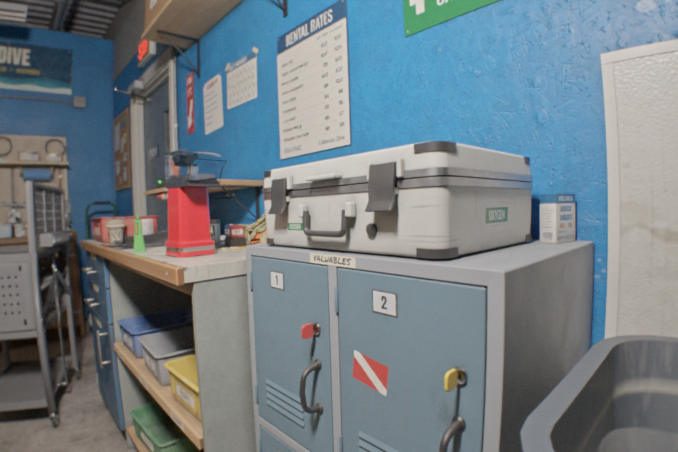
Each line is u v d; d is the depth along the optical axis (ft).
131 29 10.535
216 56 6.402
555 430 1.222
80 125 11.733
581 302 2.234
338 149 4.255
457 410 1.640
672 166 2.049
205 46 6.721
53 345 9.527
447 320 1.663
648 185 2.159
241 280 3.010
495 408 1.504
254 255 2.898
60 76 11.243
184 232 3.298
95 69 11.951
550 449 1.075
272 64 5.143
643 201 2.186
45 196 6.149
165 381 3.754
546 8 2.536
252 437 3.083
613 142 2.290
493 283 1.496
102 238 5.380
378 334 1.975
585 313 2.311
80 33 13.582
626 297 2.281
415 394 1.812
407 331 1.832
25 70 10.576
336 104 4.209
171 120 7.992
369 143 3.903
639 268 2.219
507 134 2.843
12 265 5.249
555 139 2.582
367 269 2.010
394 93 3.628
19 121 10.568
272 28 5.104
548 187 2.641
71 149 11.583
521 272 1.574
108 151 12.334
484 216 1.991
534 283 1.678
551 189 2.626
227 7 5.819
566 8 2.434
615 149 2.285
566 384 1.485
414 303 1.792
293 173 2.546
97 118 12.068
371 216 2.036
